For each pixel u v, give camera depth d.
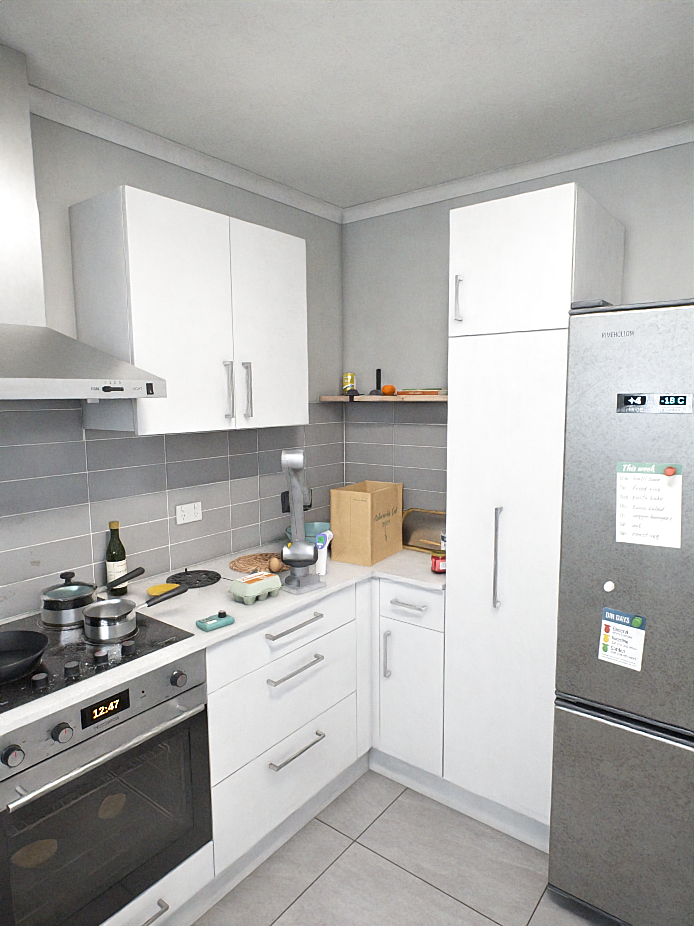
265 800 1.864
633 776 1.570
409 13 1.379
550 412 1.766
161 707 1.524
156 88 1.705
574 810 1.681
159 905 1.551
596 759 1.627
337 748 2.154
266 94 1.745
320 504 2.904
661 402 1.435
